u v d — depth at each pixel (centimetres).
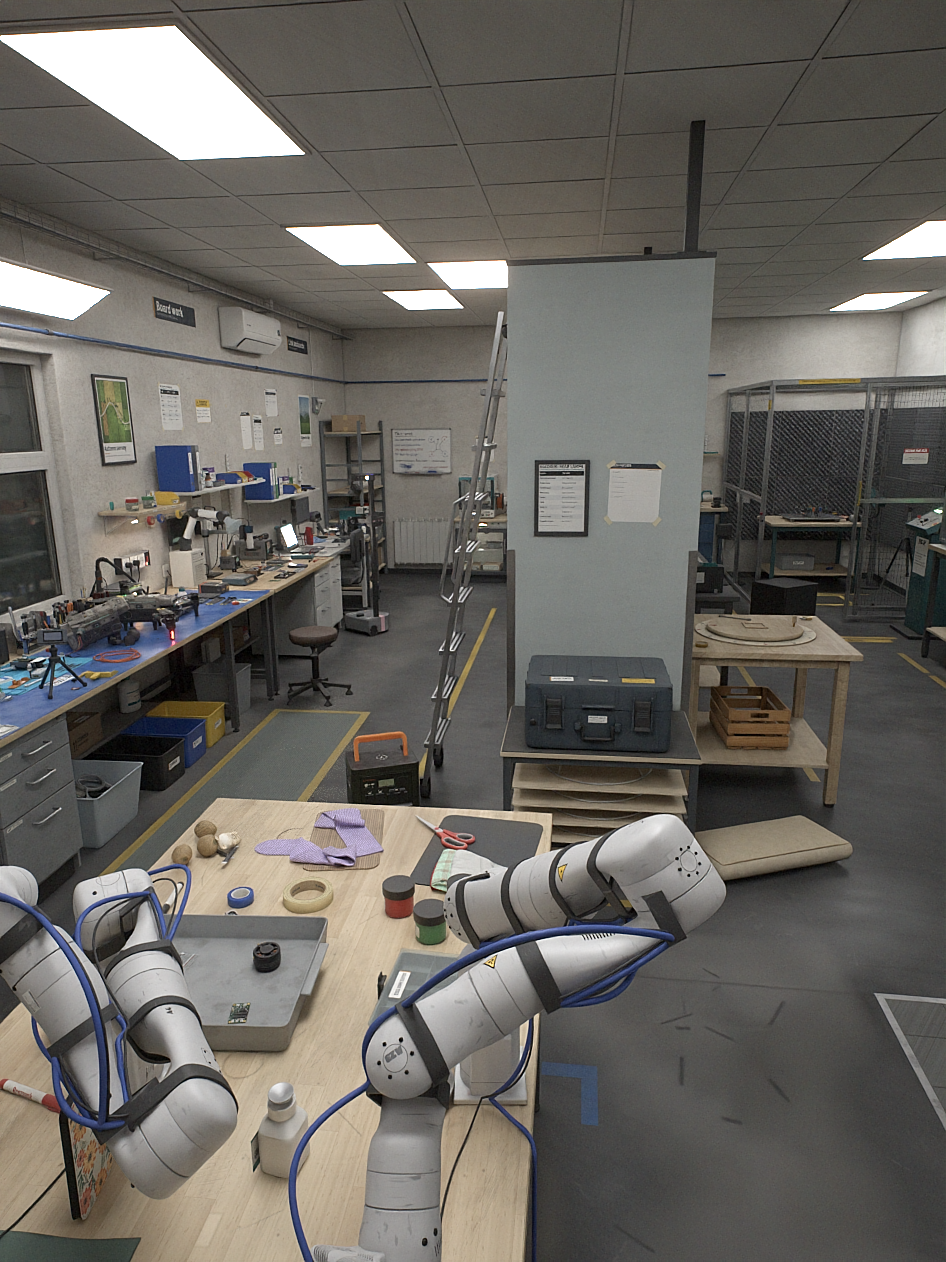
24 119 308.0
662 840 82.1
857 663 641.5
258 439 734.4
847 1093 235.9
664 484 345.1
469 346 967.9
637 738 316.9
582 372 338.4
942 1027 261.0
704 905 81.5
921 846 369.1
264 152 340.5
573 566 358.3
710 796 418.8
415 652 686.5
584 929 72.6
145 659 395.4
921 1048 252.5
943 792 421.4
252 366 704.4
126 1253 102.8
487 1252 102.3
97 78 268.9
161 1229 105.9
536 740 322.3
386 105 294.9
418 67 263.9
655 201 428.0
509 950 83.7
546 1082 240.1
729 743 419.5
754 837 351.0
